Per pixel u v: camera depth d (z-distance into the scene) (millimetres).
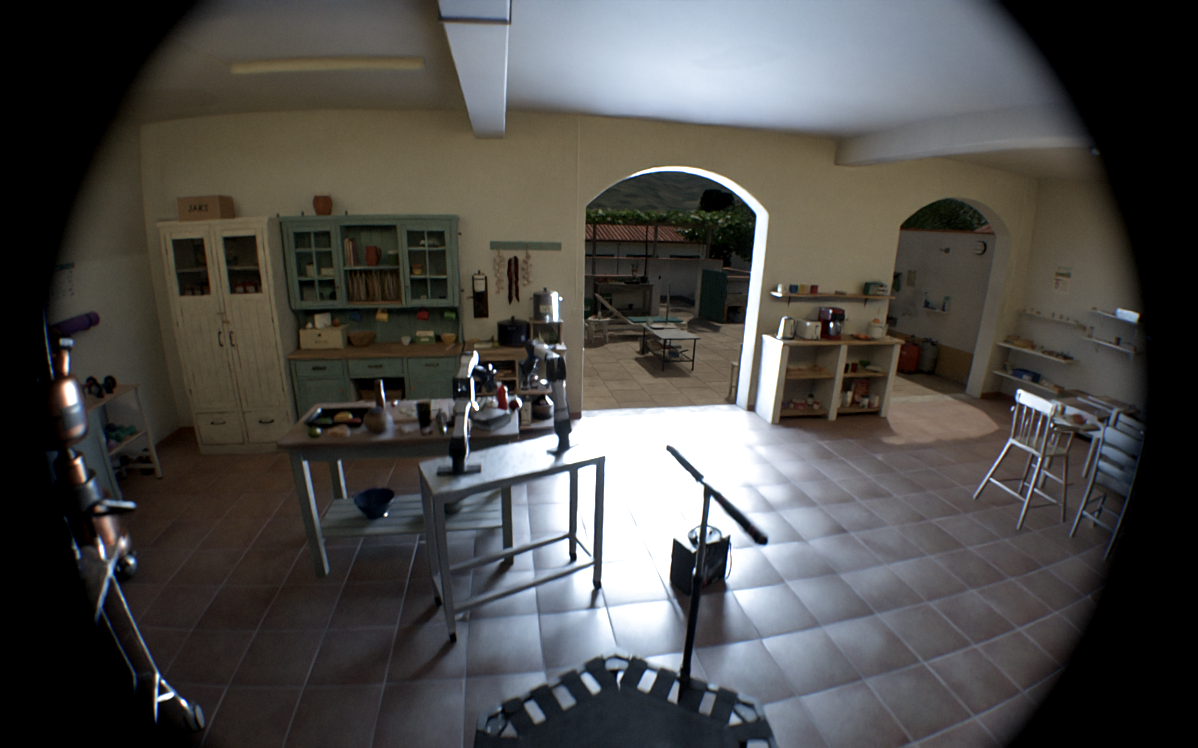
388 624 2343
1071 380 5142
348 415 2693
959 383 6798
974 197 5235
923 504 3542
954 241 6811
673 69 2938
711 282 10917
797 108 3655
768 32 2267
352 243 4062
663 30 2336
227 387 3883
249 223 3562
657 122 4400
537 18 2224
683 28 2297
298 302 4021
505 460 2322
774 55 2576
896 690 1978
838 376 5113
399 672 2067
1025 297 5732
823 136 4584
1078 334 5025
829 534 3188
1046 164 4373
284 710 1806
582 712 1664
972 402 5951
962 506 3497
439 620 2394
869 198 4999
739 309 11411
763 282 5057
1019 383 5878
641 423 5049
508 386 4880
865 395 5366
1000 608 2417
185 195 3816
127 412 3596
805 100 3415
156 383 4012
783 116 3942
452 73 3063
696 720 1633
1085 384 4954
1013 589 2556
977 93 2722
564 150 4329
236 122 3738
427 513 2322
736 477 3959
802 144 4700
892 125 3870
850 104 3398
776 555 2974
